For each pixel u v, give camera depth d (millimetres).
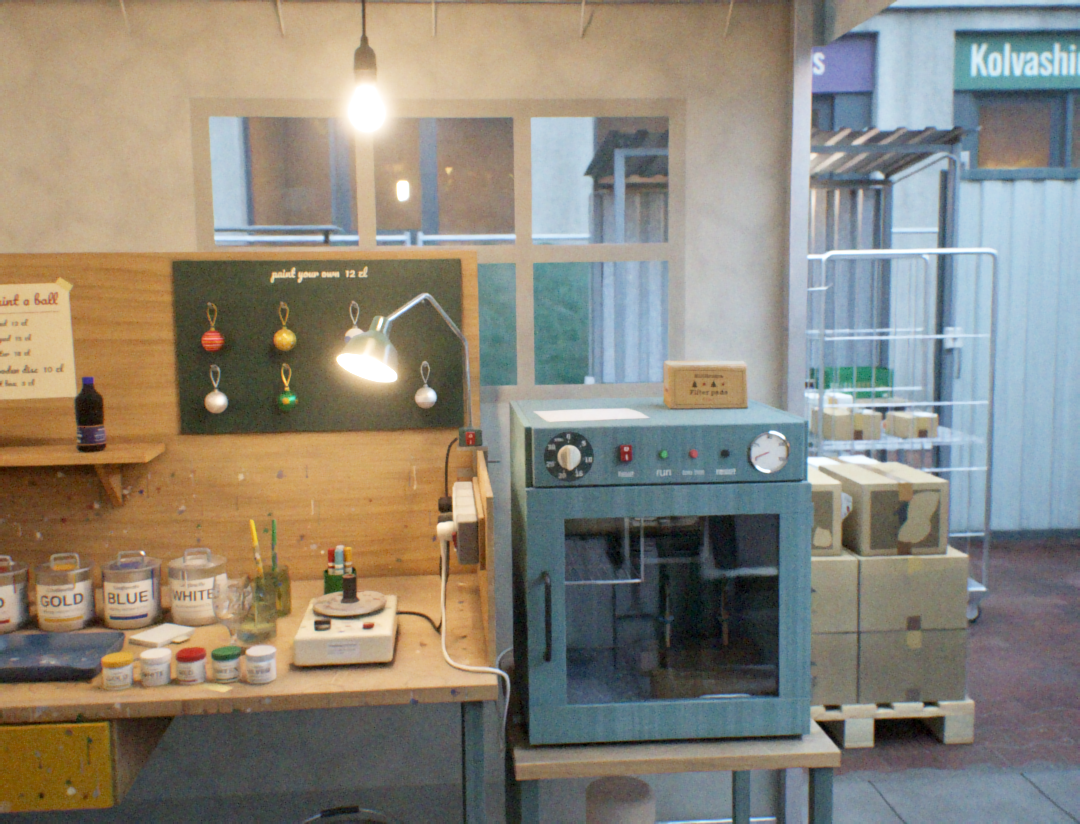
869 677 3687
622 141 5755
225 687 1904
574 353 8557
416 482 2587
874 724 3884
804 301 2710
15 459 2349
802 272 2702
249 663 1918
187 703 1860
